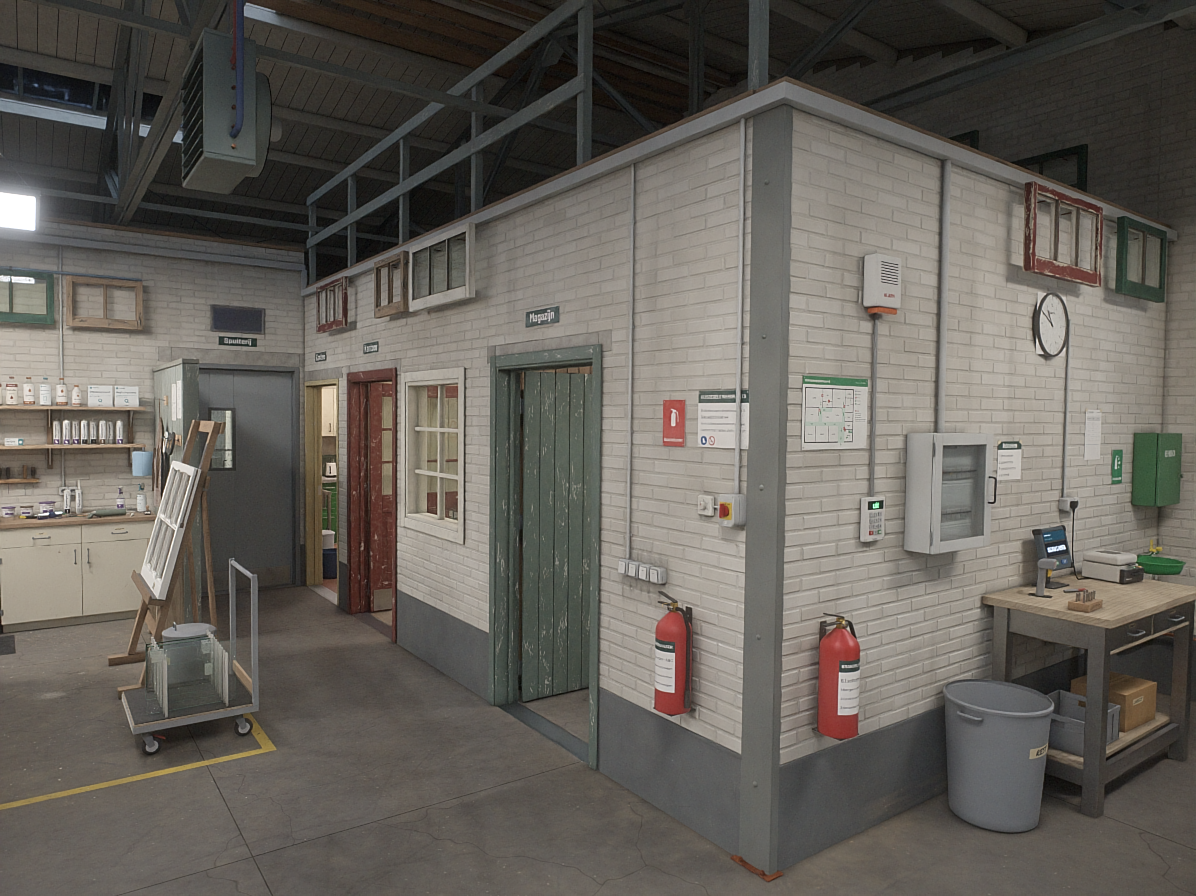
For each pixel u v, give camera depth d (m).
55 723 4.613
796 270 3.126
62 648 6.071
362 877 3.127
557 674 5.197
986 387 3.987
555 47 7.362
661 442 3.665
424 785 3.917
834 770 3.388
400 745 4.388
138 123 6.563
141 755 4.205
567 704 5.046
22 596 6.480
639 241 3.775
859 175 3.333
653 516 3.724
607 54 7.834
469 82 5.239
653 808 3.714
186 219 10.329
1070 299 4.474
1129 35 5.427
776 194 3.080
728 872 3.193
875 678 3.533
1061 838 3.466
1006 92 6.129
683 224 3.524
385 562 7.359
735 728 3.308
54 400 7.090
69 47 6.983
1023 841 3.440
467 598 5.310
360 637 6.497
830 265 3.246
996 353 4.026
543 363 4.476
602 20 6.747
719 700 3.383
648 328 3.732
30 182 9.009
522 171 9.924
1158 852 3.351
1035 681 4.405
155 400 7.466
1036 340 4.220
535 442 5.032
